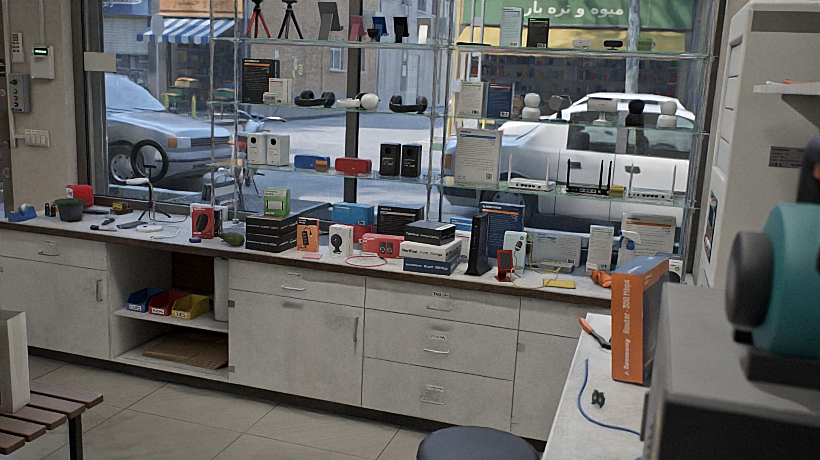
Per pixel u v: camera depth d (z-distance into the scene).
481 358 3.125
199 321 3.623
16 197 4.388
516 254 3.201
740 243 0.668
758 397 0.620
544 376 3.054
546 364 3.042
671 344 0.739
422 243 3.175
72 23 4.142
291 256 3.332
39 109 4.226
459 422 3.207
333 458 3.048
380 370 3.278
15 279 3.820
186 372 3.617
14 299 3.846
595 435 1.404
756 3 2.003
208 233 3.589
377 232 3.583
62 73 4.136
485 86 3.375
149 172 3.992
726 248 2.133
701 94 3.181
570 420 1.462
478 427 1.999
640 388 1.634
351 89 3.714
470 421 3.190
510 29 3.271
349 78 3.707
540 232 3.417
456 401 3.194
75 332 3.761
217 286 3.614
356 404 3.343
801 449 0.582
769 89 1.658
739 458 0.597
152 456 2.997
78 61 4.174
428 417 3.247
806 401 0.616
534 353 3.050
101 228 3.661
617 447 1.361
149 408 3.418
